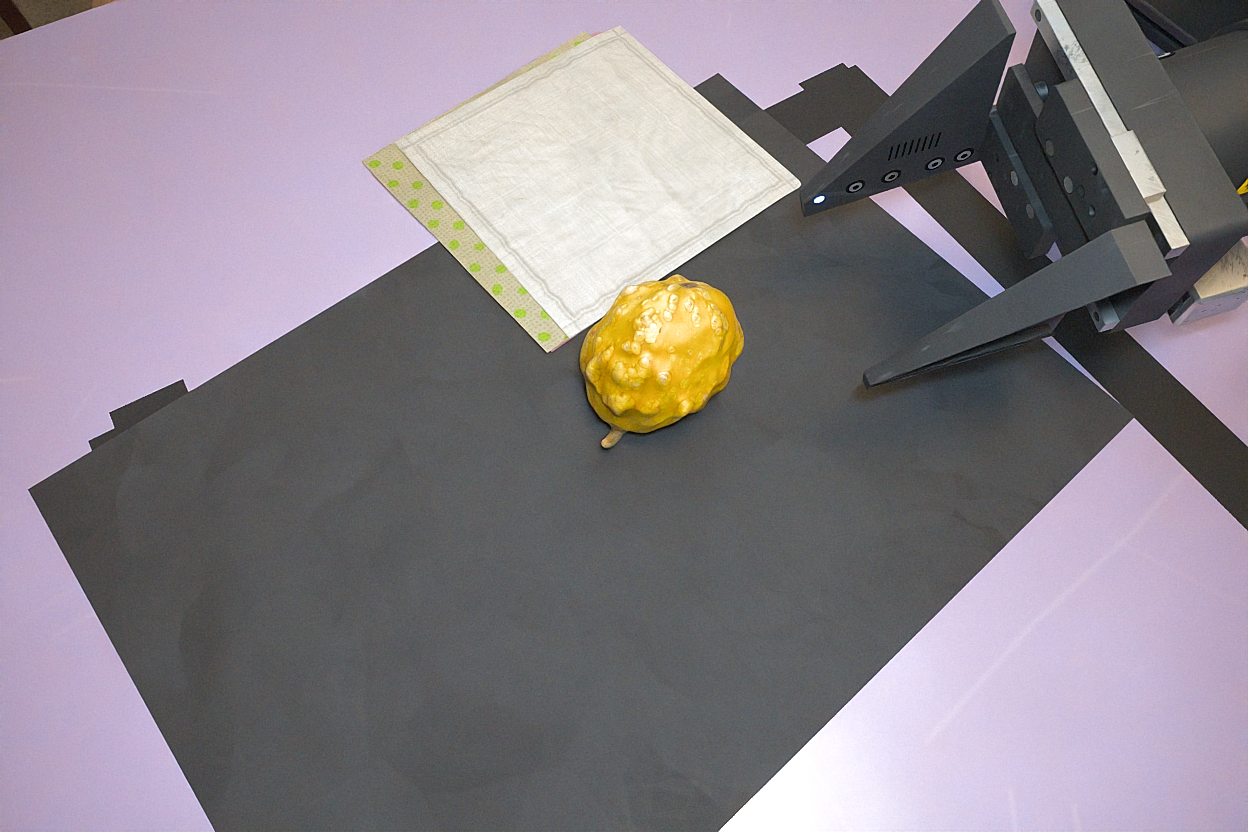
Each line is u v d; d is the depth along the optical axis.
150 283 0.400
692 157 0.441
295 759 0.306
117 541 0.341
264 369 0.380
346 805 0.299
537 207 0.423
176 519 0.346
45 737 0.308
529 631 0.329
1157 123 0.241
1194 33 0.464
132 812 0.297
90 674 0.318
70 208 0.420
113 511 0.347
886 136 0.298
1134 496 0.363
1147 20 0.495
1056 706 0.322
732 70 0.478
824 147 0.452
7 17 1.567
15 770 0.302
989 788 0.308
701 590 0.339
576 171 0.435
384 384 0.378
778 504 0.357
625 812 0.301
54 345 0.383
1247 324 0.407
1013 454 0.370
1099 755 0.315
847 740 0.315
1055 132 0.256
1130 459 0.371
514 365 0.384
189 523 0.346
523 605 0.334
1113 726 0.319
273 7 0.491
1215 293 0.299
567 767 0.307
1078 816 0.305
